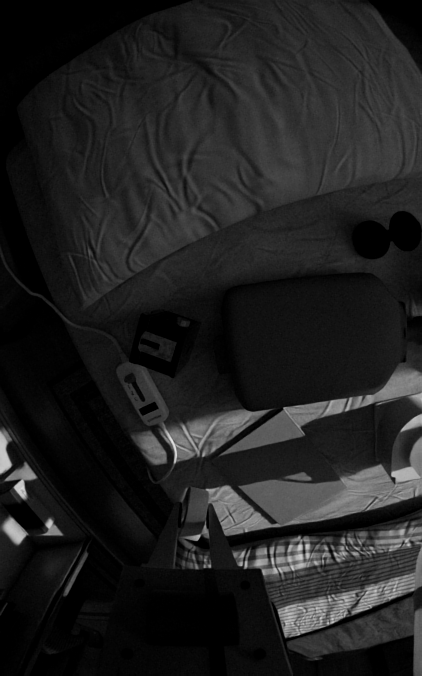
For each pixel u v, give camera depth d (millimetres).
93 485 1263
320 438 505
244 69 179
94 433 1141
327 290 363
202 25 145
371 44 157
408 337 389
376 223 354
